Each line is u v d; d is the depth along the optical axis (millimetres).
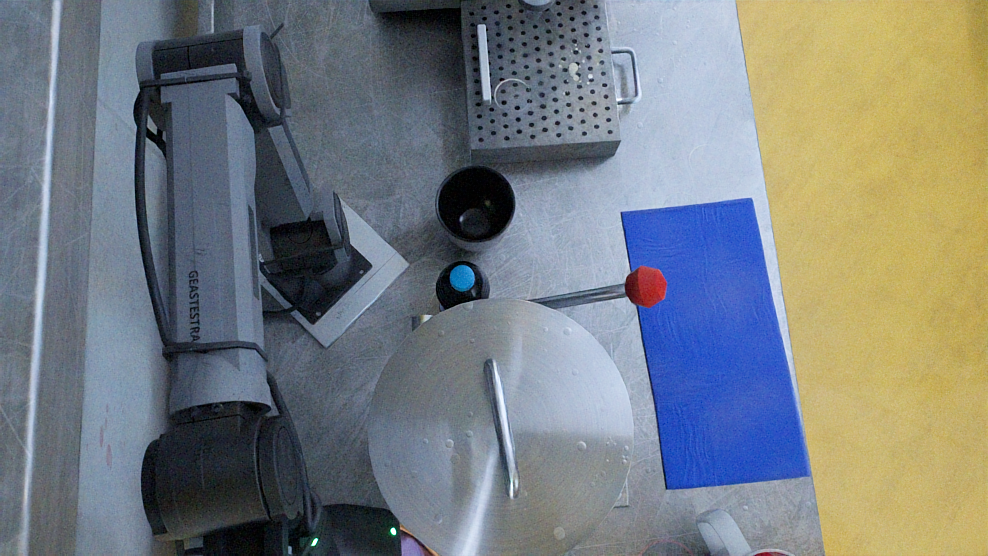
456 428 516
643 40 1004
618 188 958
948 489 1689
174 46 513
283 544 440
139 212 454
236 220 465
